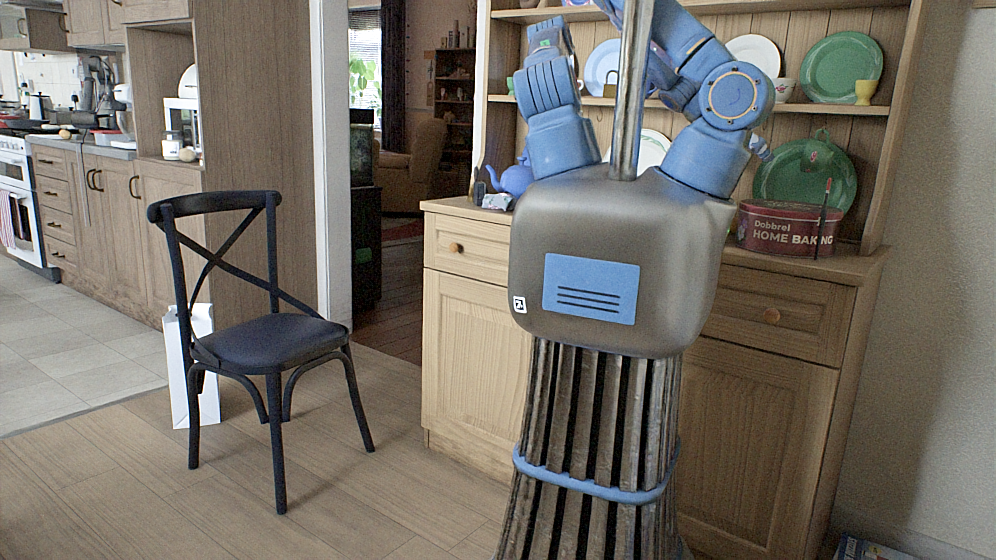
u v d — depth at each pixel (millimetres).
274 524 1813
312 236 3102
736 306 1479
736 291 1480
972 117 1520
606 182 1112
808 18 1662
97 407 2429
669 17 1105
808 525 1479
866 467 1804
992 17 1466
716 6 1664
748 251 1478
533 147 1209
